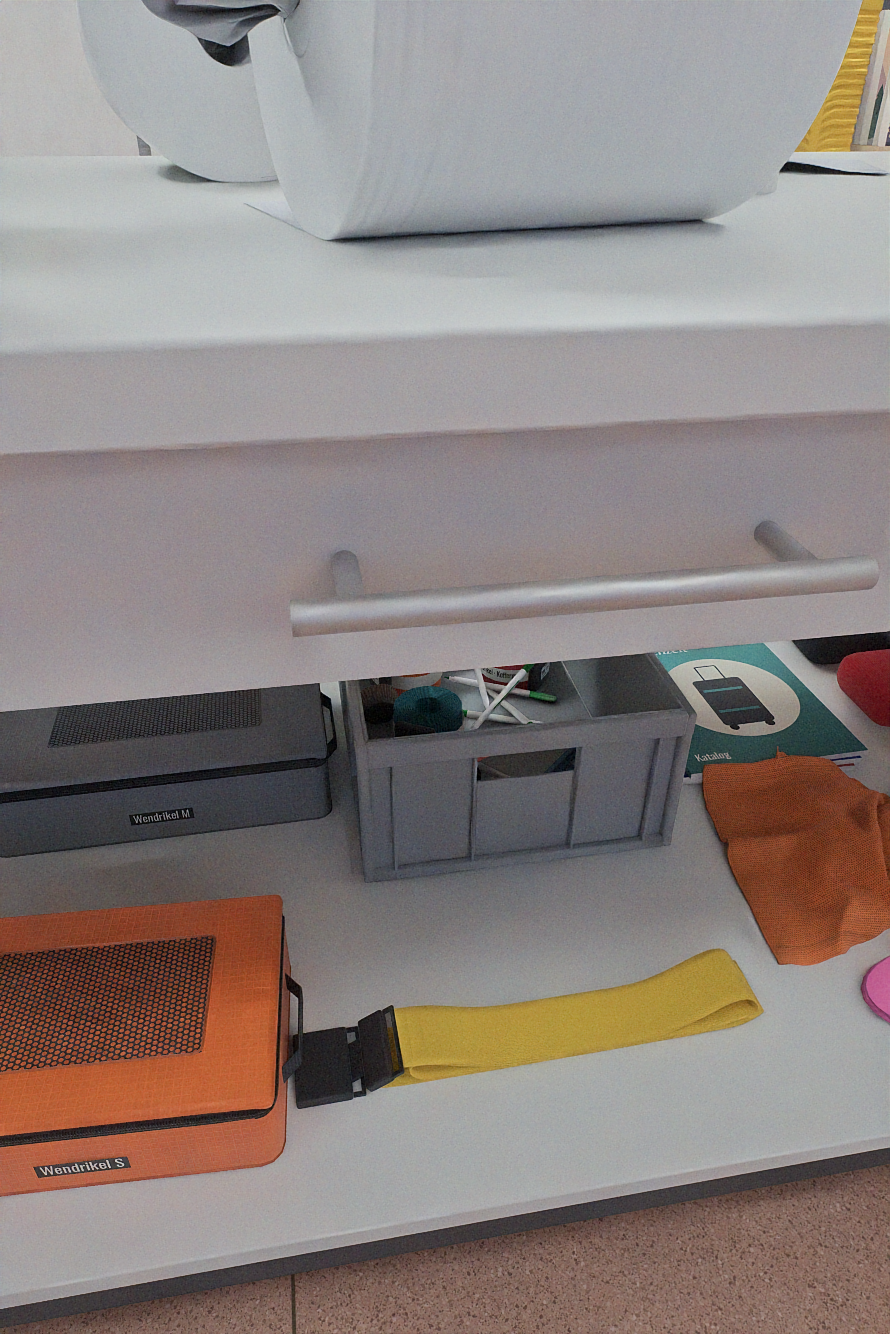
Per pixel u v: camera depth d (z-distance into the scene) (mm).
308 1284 710
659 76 330
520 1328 686
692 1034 696
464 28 293
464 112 315
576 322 247
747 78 344
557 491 312
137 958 661
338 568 300
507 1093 657
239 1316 692
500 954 763
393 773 751
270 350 234
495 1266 722
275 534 303
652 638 354
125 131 3200
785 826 889
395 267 323
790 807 905
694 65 332
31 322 244
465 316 253
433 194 347
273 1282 711
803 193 567
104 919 692
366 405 246
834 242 381
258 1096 571
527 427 257
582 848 840
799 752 964
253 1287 708
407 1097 654
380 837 799
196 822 872
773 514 332
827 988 735
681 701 787
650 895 819
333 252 352
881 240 386
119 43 560
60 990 636
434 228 380
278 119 404
